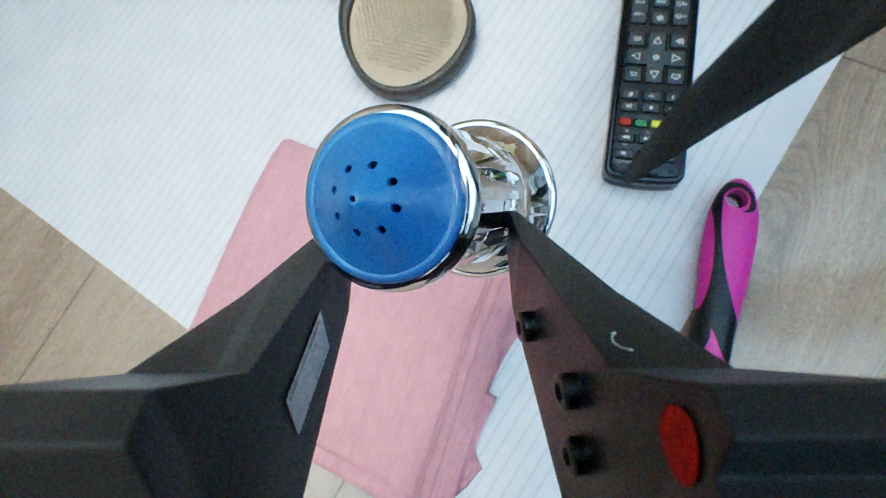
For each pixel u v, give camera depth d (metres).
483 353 0.327
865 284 0.315
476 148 0.104
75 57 0.437
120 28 0.437
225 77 0.412
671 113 0.073
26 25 0.452
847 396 0.052
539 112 0.368
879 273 0.315
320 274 0.099
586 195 0.350
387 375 0.332
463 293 0.339
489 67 0.381
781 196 0.332
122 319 0.380
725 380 0.056
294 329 0.089
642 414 0.067
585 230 0.345
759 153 0.340
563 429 0.096
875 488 0.051
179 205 0.393
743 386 0.053
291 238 0.360
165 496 0.055
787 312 0.318
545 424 0.106
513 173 0.130
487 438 0.327
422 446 0.323
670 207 0.341
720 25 0.362
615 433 0.075
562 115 0.365
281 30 0.413
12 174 0.421
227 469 0.069
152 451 0.052
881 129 0.332
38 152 0.422
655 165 0.078
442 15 0.365
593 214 0.347
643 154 0.078
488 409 0.324
